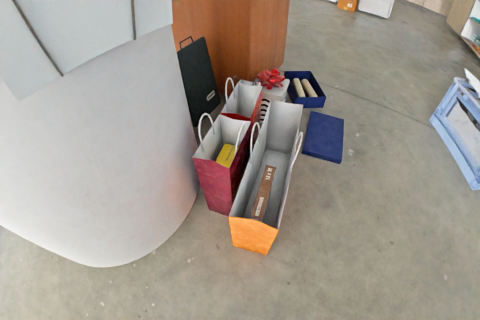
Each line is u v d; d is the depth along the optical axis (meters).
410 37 2.316
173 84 0.577
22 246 0.703
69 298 0.595
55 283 0.624
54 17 0.178
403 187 0.889
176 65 0.608
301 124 1.181
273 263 0.722
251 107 0.899
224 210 0.819
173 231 0.797
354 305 0.592
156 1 0.270
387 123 1.180
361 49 1.878
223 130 0.763
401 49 1.978
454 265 0.605
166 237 0.773
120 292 0.639
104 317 0.570
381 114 1.234
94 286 0.642
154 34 0.429
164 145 0.577
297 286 0.661
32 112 0.249
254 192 0.919
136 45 0.378
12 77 0.178
